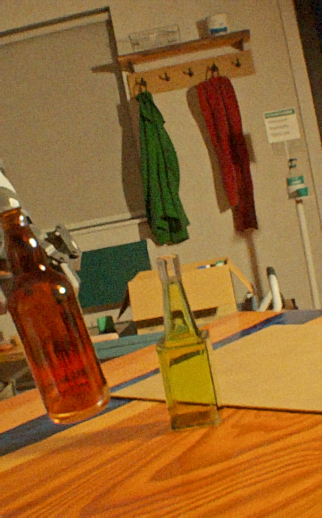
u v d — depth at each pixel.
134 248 3.920
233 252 4.005
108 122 4.094
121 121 4.086
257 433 0.872
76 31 4.063
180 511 0.693
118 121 4.087
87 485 0.806
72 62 4.082
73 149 4.129
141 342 2.117
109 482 0.804
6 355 3.549
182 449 0.868
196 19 3.904
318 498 0.659
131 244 3.923
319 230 3.944
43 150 4.148
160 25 3.927
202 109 3.834
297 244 3.964
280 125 3.395
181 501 0.716
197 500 0.711
